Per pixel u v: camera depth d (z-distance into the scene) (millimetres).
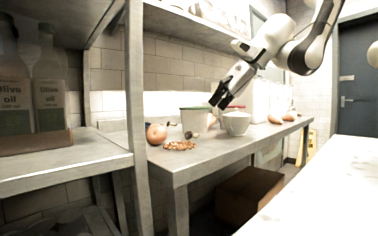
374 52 499
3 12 284
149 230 342
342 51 2124
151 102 947
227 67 1402
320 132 2272
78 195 705
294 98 2518
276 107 1133
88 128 655
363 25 1942
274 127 816
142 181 328
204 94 1231
